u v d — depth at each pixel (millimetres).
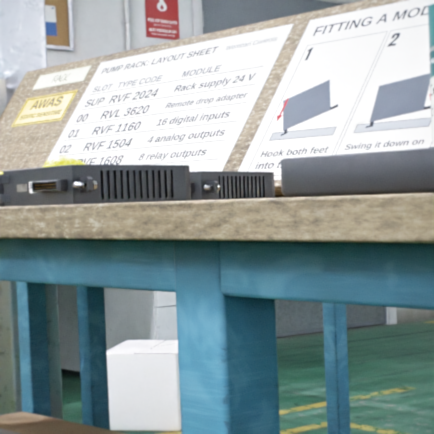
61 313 4128
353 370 4080
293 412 3279
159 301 3685
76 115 1659
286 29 1387
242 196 859
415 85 1150
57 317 1976
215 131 1366
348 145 1170
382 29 1246
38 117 1748
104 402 1926
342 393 2314
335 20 1322
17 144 1746
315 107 1250
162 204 480
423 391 3590
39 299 1841
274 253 487
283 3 5139
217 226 452
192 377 534
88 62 1738
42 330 1845
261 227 432
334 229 403
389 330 5339
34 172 692
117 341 3862
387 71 1196
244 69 1402
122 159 1486
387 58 1209
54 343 1972
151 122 1489
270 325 535
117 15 4530
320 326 5292
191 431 537
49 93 1773
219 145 1342
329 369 2319
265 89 1343
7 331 1927
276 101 1311
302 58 1325
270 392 535
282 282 484
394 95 1164
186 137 1405
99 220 516
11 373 1924
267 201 429
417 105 1130
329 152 1186
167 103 1489
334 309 2300
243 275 503
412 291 429
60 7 4338
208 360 524
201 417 530
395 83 1175
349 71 1244
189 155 1376
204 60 1486
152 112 1503
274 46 1384
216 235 453
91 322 1908
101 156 1532
